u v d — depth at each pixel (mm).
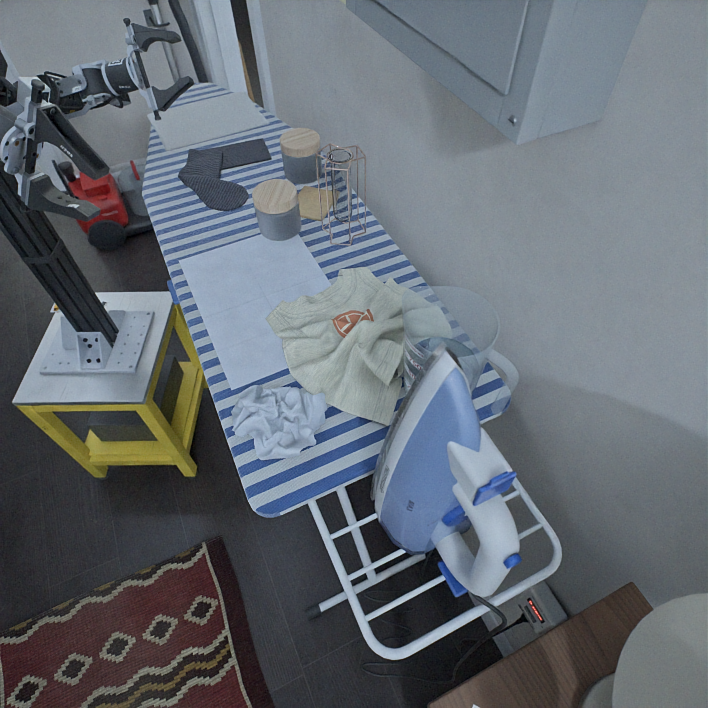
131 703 1208
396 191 899
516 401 772
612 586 709
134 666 1254
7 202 909
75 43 1977
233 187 953
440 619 1312
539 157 540
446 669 1245
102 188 2085
